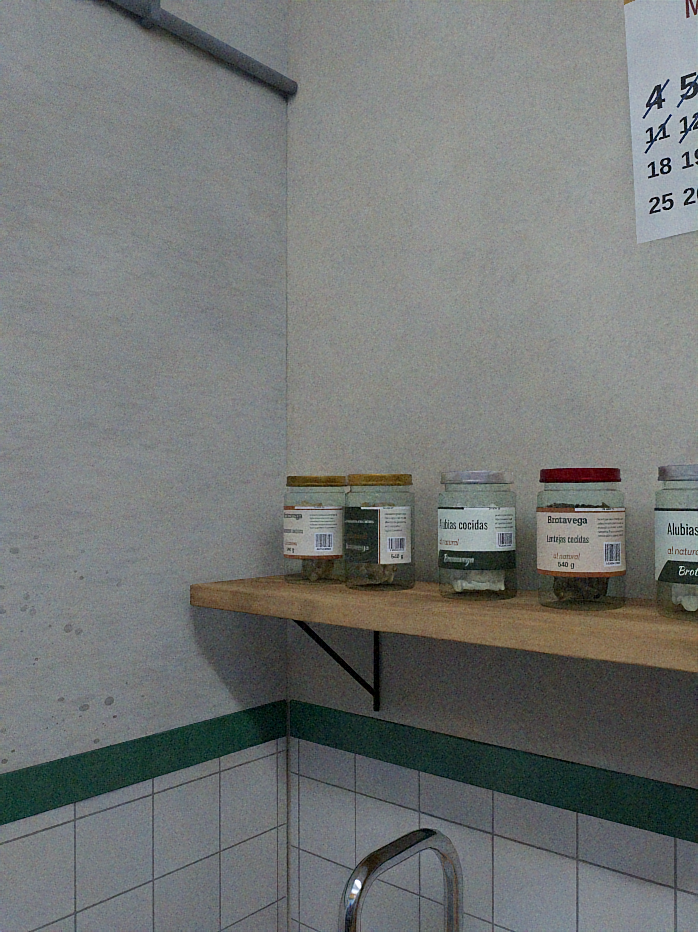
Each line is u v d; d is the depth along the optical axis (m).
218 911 0.984
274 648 1.075
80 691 0.854
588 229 0.825
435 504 0.941
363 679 1.005
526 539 0.863
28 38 0.825
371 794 0.987
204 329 0.998
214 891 0.980
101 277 0.887
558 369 0.843
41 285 0.832
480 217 0.910
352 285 1.034
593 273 0.820
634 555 0.785
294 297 1.103
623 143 0.802
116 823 0.878
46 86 0.840
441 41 0.952
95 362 0.879
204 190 1.003
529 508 0.861
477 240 0.912
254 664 1.047
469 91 0.924
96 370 0.880
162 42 0.957
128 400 0.910
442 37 0.951
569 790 0.815
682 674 0.752
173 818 0.937
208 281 1.004
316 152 1.083
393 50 1.000
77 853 0.841
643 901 0.764
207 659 0.988
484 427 0.900
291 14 1.122
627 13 0.800
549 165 0.855
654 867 0.759
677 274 0.764
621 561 0.700
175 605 0.953
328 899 1.029
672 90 0.769
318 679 1.055
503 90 0.894
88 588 0.865
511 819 0.860
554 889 0.825
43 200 0.836
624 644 0.587
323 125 1.075
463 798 0.900
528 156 0.872
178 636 0.955
